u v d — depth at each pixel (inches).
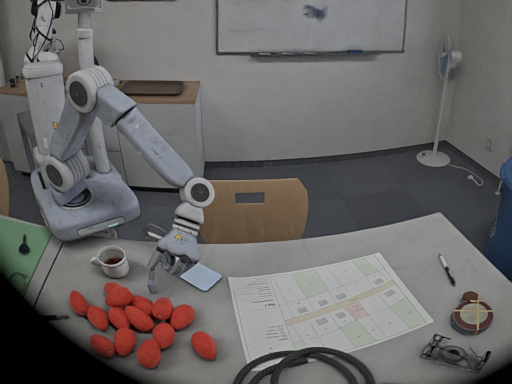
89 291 20.47
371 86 110.01
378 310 23.22
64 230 24.89
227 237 40.24
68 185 27.34
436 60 114.49
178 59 95.28
